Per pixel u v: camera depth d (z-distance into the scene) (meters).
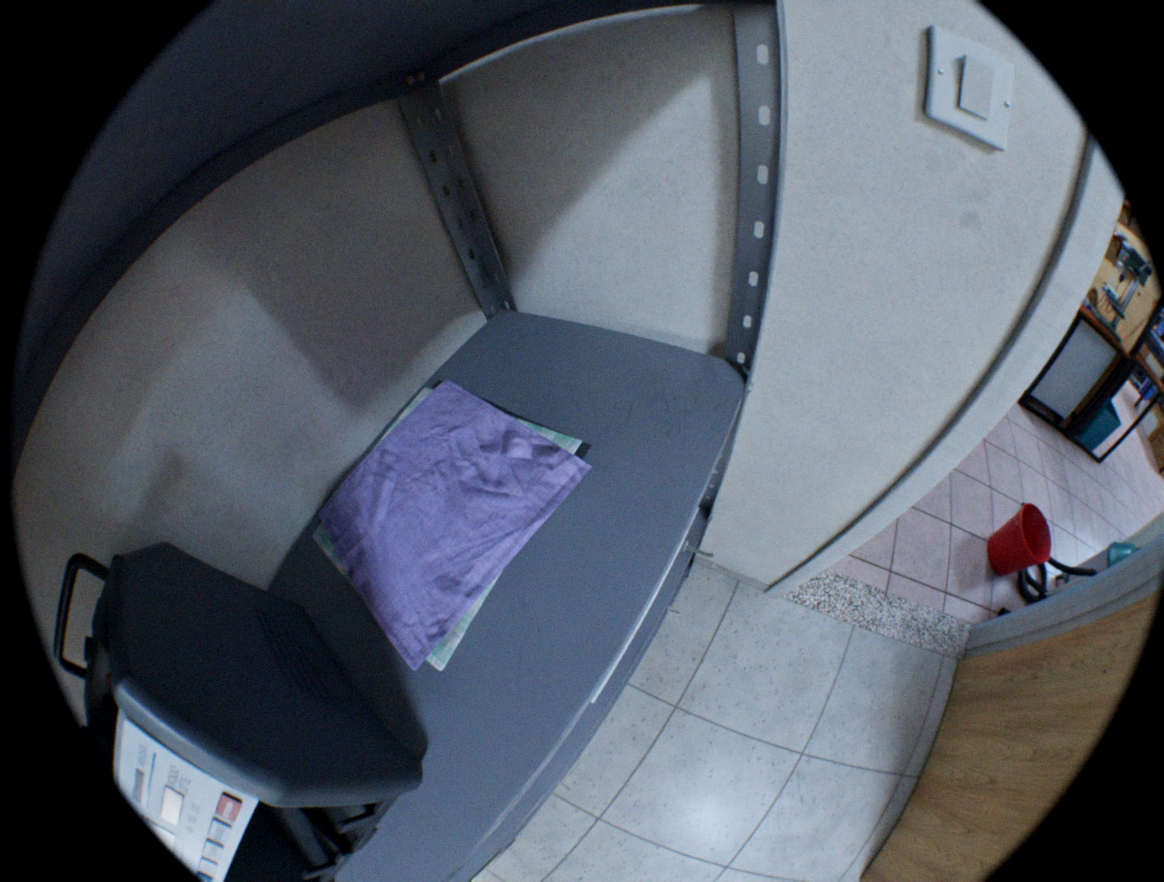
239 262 0.179
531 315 0.477
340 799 0.089
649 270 0.362
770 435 0.463
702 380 0.354
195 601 0.114
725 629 0.925
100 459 0.085
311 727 0.121
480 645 0.236
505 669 0.223
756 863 0.424
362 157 0.232
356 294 0.310
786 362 0.356
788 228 0.240
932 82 0.061
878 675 0.699
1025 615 0.396
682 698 0.826
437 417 0.383
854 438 0.371
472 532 0.291
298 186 0.193
